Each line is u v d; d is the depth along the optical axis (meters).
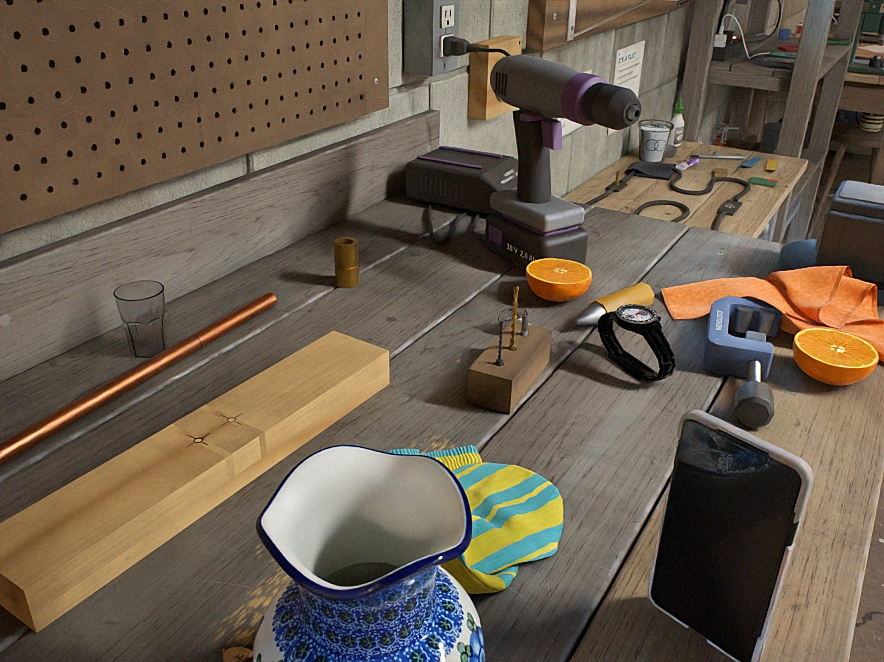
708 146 2.224
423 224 1.082
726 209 1.747
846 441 0.661
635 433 0.665
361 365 0.686
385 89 1.095
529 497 0.587
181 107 0.804
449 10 1.134
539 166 0.926
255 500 0.582
